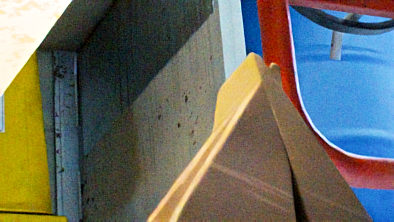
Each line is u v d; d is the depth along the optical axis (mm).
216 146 164
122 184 2440
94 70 2698
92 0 2618
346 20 1012
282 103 181
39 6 736
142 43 2414
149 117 2334
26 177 2152
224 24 2057
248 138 166
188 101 2153
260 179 159
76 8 2646
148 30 2389
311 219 158
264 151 166
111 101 2560
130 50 2479
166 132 2239
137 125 2394
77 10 2655
